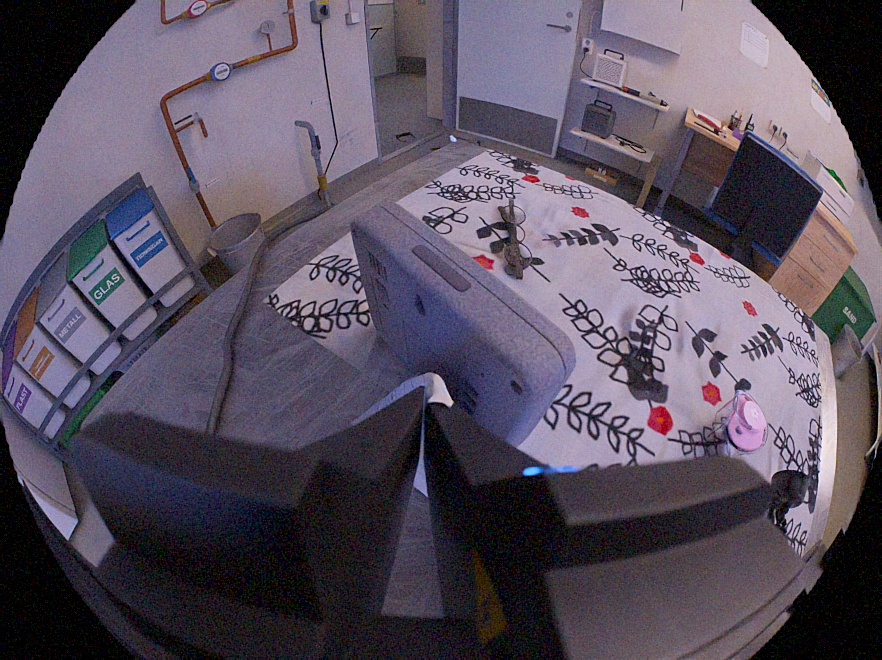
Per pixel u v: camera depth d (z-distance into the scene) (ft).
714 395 0.674
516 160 1.363
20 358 1.558
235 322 0.788
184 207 4.037
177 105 3.028
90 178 2.431
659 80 4.894
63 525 1.751
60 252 2.423
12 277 1.553
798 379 0.681
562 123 7.131
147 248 2.956
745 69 3.298
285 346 0.767
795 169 2.225
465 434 0.204
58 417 2.318
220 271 5.023
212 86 3.291
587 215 1.112
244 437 0.623
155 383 0.686
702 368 0.723
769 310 0.858
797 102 2.732
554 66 5.753
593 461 0.600
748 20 2.179
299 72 4.286
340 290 0.873
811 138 2.984
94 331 2.663
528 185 1.225
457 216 1.078
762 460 0.553
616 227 1.077
